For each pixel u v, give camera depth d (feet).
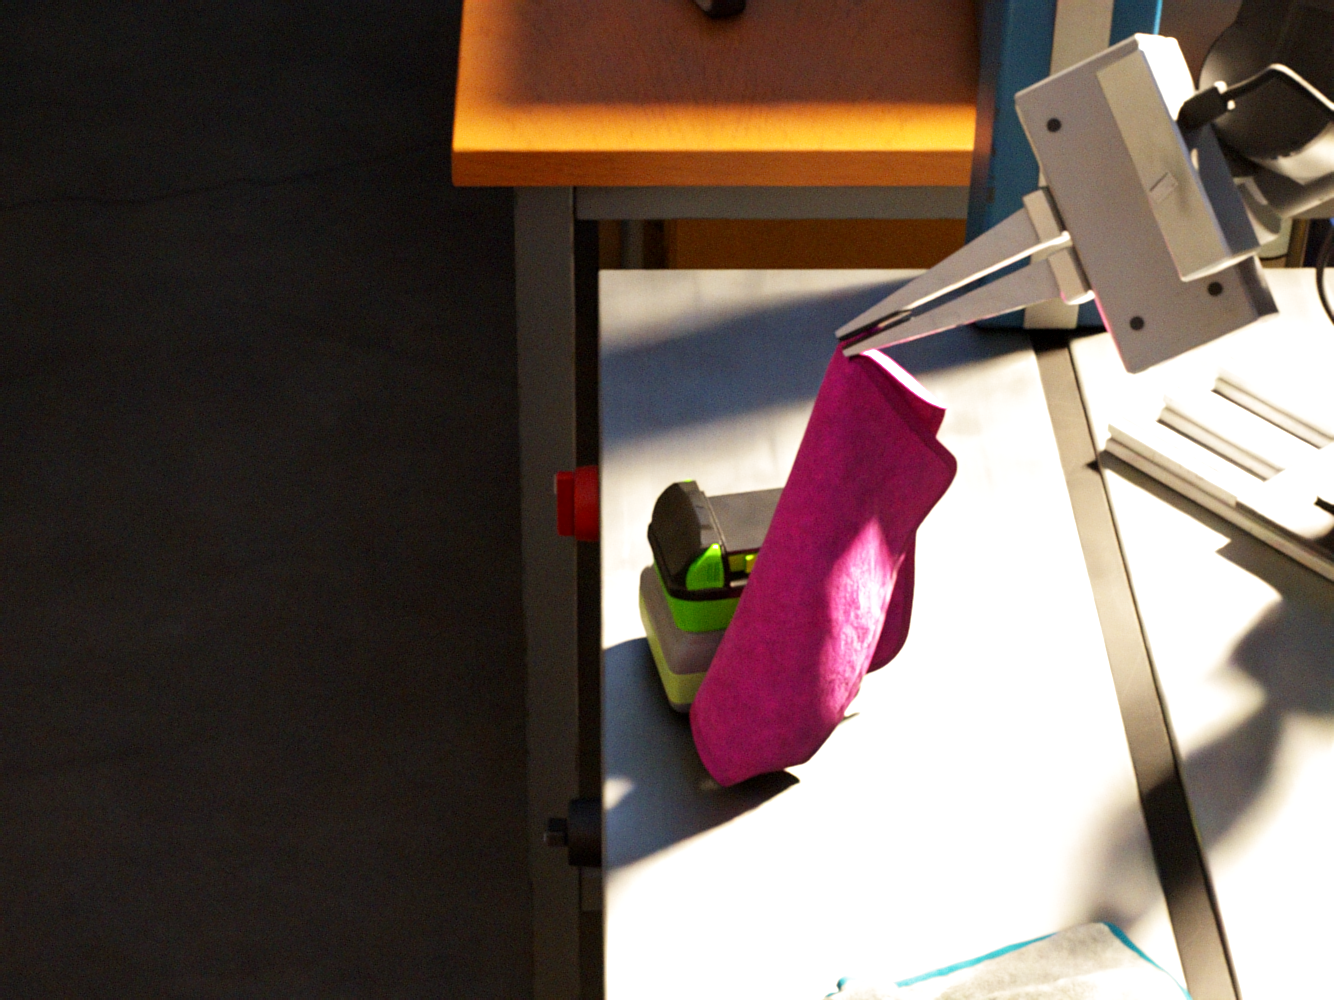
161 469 10.021
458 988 7.966
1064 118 3.946
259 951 8.075
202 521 9.769
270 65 12.581
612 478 5.140
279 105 12.273
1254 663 4.725
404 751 8.794
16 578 9.492
